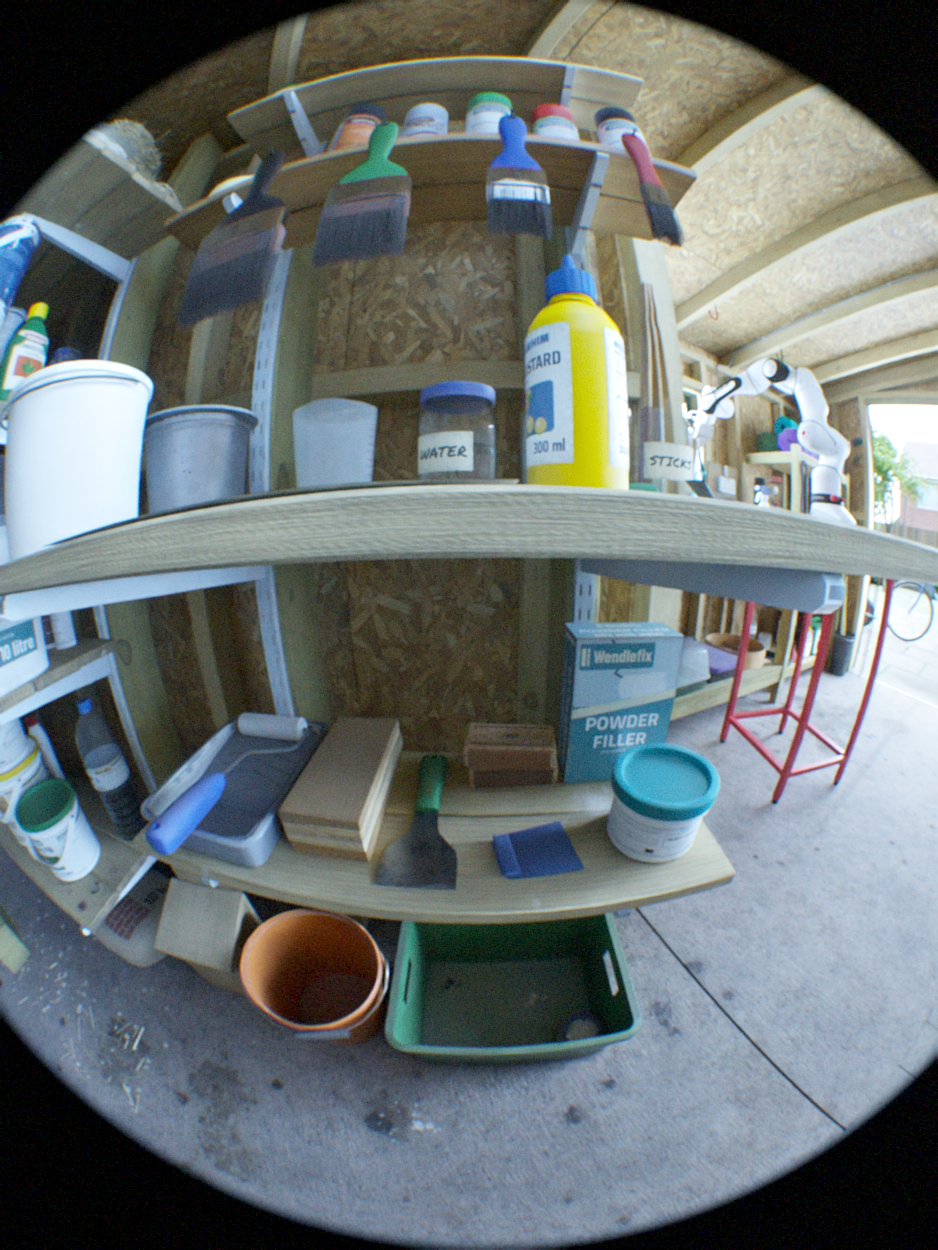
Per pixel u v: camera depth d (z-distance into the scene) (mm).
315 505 96
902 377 1076
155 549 97
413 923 565
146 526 95
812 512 965
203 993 388
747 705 1696
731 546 100
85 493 153
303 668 553
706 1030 362
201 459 298
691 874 289
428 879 306
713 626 2184
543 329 181
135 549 96
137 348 424
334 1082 291
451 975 580
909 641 2380
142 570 98
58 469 128
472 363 520
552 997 520
